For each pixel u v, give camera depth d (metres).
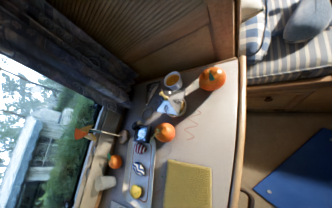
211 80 0.217
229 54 0.277
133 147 0.443
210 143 0.244
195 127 0.284
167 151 0.326
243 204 0.570
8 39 0.214
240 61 0.242
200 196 0.218
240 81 0.232
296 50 0.340
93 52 0.360
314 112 0.471
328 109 0.422
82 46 0.336
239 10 0.214
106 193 0.483
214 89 0.253
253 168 0.588
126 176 0.411
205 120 0.269
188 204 0.228
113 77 0.444
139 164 0.373
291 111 0.524
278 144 0.540
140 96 0.522
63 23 0.295
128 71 0.495
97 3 0.253
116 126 0.533
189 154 0.273
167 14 0.237
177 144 0.309
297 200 0.434
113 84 0.449
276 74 0.376
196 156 0.259
